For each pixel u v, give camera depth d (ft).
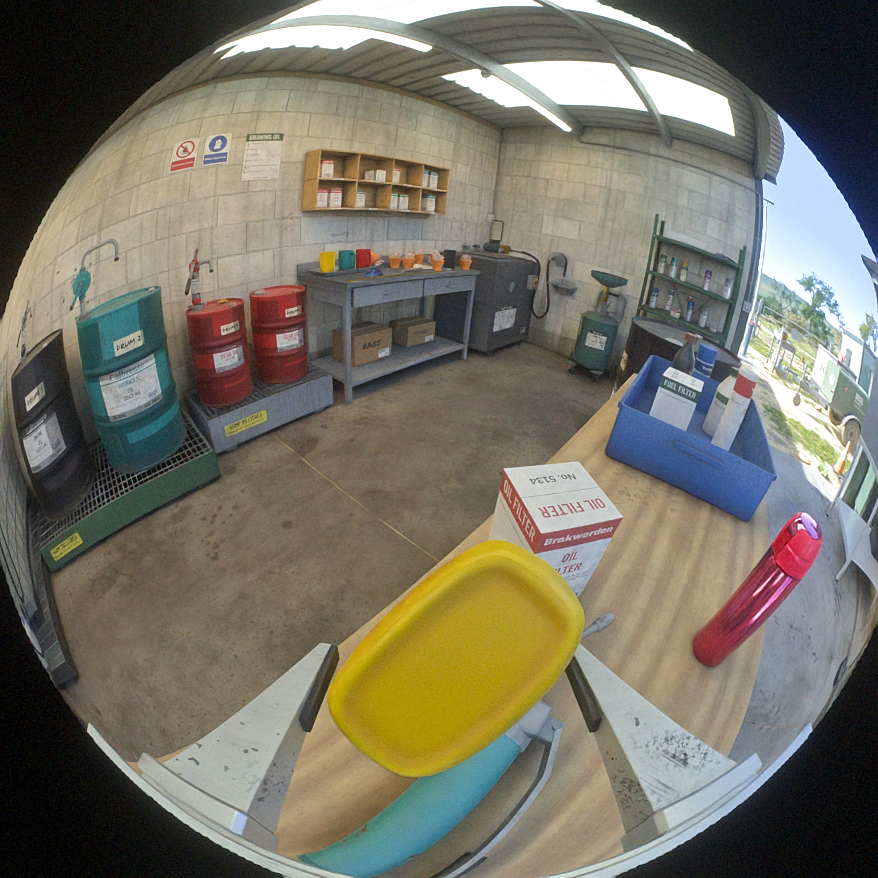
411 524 5.834
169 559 4.417
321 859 0.325
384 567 5.064
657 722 0.182
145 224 4.504
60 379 3.262
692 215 8.519
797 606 4.185
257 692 3.179
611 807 0.636
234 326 6.132
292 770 0.172
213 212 5.701
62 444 3.442
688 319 9.662
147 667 2.851
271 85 4.479
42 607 1.881
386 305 11.115
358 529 5.614
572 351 12.737
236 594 4.252
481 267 11.029
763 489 1.748
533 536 1.145
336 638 4.023
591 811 0.641
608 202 10.152
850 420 10.627
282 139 5.847
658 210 9.203
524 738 0.810
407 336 10.908
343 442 7.535
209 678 3.122
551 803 0.702
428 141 8.982
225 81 3.341
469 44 4.278
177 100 2.605
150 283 5.322
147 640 3.189
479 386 10.442
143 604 3.622
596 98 6.352
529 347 14.041
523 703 0.228
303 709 0.221
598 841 0.482
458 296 12.001
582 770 0.806
